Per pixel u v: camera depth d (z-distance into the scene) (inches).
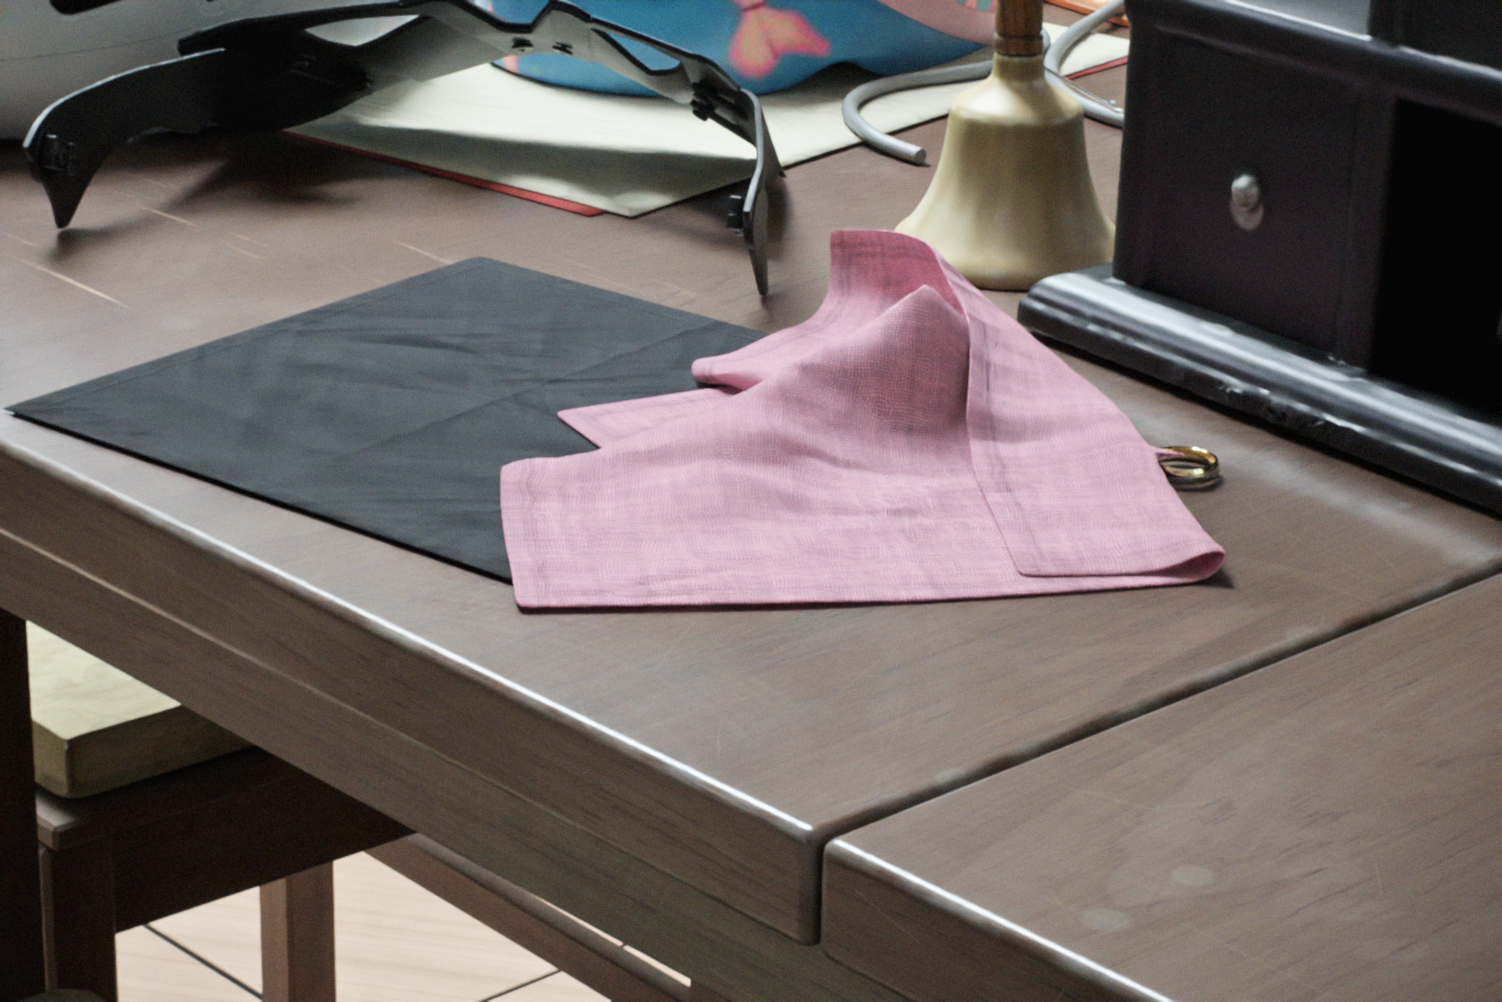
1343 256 41.44
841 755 33.22
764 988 37.67
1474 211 41.75
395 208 49.73
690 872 33.03
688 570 37.20
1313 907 30.55
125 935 93.59
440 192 50.53
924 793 32.63
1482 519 39.31
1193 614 36.59
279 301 45.69
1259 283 42.68
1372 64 40.41
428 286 46.18
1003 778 32.83
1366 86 40.61
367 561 37.47
